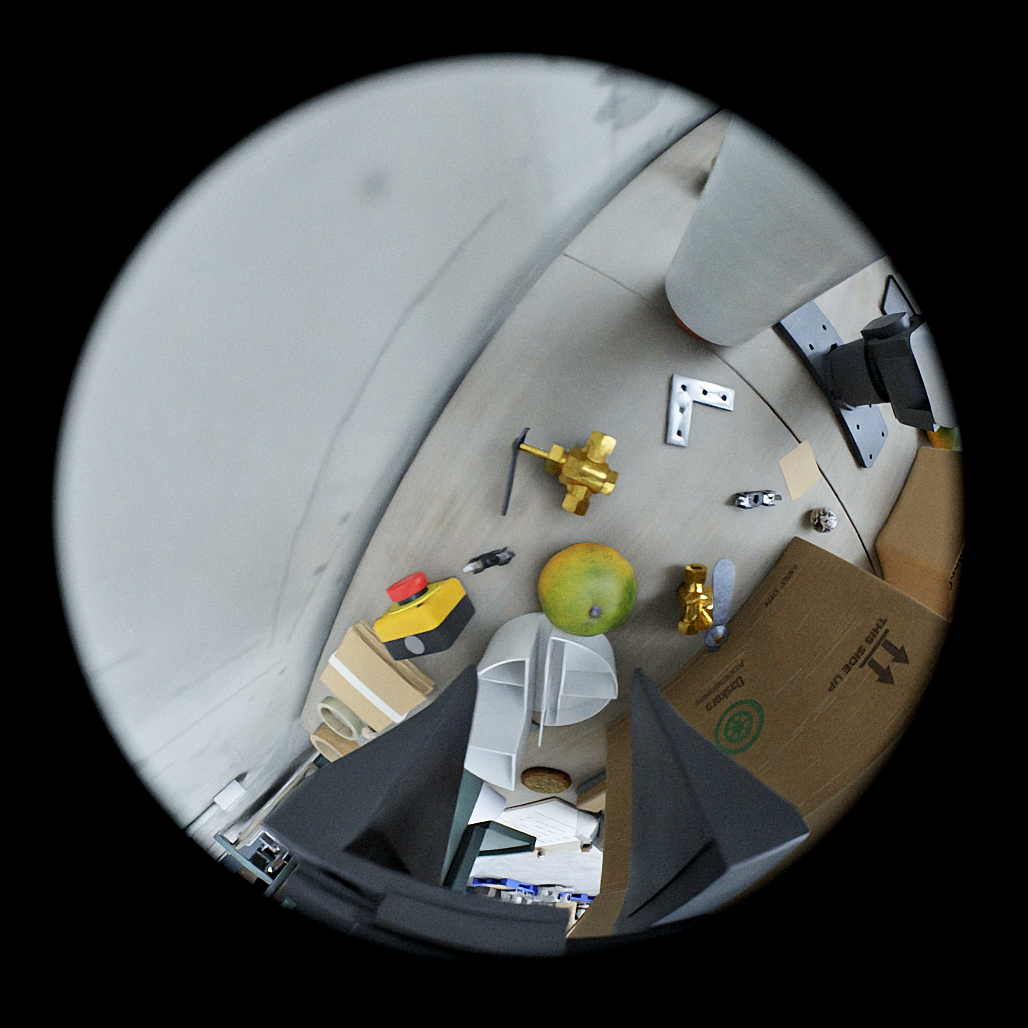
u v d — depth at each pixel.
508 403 0.253
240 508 0.130
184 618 0.110
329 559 0.273
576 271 0.214
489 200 0.119
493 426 0.260
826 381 0.162
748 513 0.220
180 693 0.115
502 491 0.270
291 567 0.214
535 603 0.283
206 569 0.120
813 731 0.085
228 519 0.124
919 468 0.123
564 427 0.247
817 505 0.197
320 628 0.354
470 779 0.218
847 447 0.175
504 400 0.253
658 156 0.162
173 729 0.105
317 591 0.286
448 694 0.081
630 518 0.248
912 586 0.114
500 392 0.253
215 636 0.148
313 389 0.133
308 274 0.082
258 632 0.208
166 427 0.063
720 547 0.233
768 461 0.207
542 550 0.272
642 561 0.252
